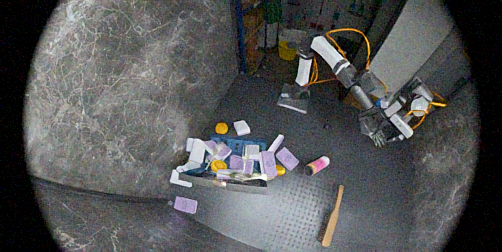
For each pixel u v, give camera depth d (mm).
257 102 941
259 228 580
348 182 659
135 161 406
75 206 159
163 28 349
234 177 521
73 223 120
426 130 588
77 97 184
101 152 273
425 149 565
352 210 583
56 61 116
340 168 701
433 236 283
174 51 435
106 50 218
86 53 174
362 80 423
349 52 2101
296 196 648
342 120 849
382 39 933
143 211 384
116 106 296
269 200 645
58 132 151
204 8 470
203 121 811
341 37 2107
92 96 221
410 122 978
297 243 533
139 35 286
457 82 395
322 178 683
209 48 623
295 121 855
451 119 389
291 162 704
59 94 141
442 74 545
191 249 318
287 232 564
